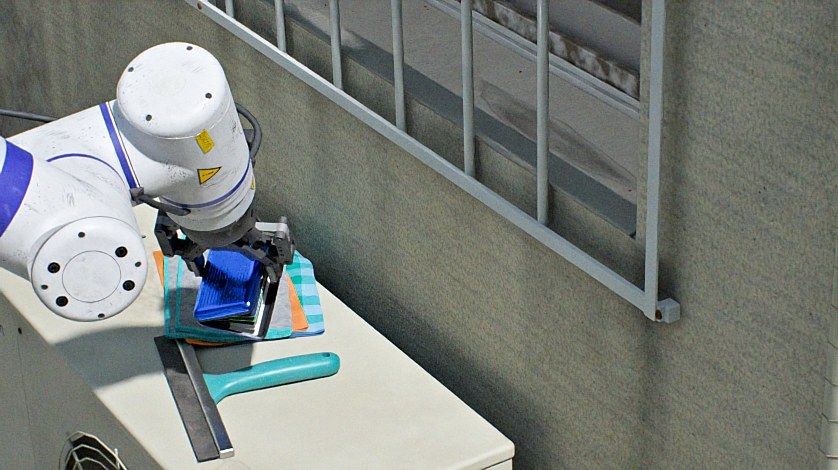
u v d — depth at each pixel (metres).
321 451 2.057
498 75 2.180
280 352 2.230
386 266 2.313
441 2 2.351
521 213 1.983
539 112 1.907
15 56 3.269
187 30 2.623
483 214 2.083
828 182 1.591
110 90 2.933
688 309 1.809
